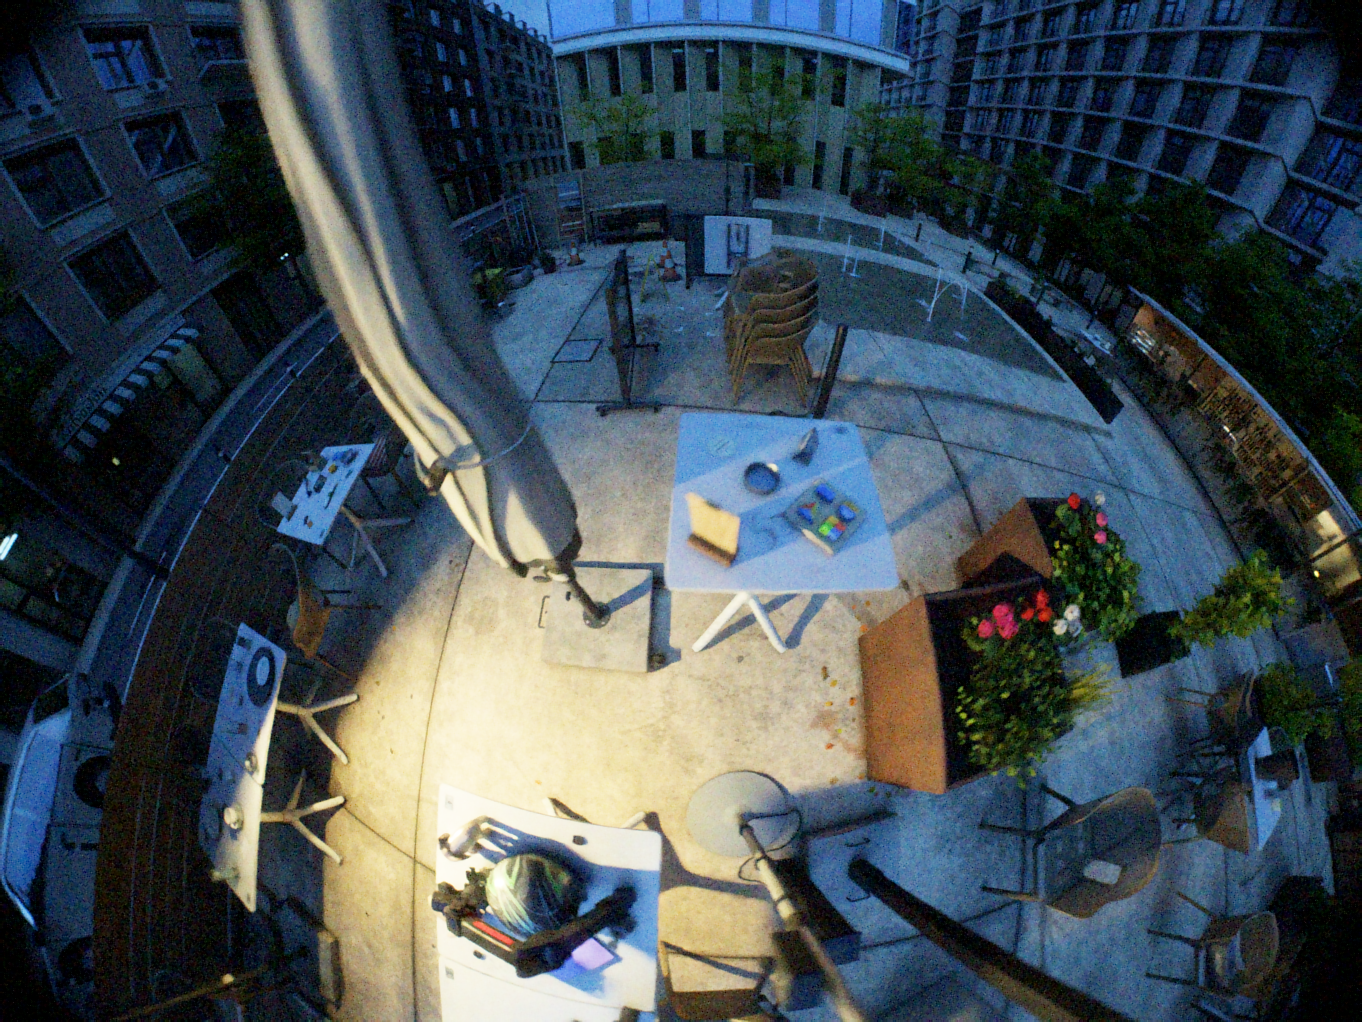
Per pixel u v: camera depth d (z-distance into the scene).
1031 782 0.955
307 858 0.646
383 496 2.433
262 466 1.581
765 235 3.239
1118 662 1.164
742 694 1.603
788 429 1.120
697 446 1.086
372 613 1.825
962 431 2.634
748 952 0.718
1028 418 2.800
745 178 4.161
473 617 1.856
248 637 0.927
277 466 1.748
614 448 2.578
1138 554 1.628
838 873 0.893
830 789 1.256
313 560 2.050
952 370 3.113
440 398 0.522
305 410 2.015
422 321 0.412
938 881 0.777
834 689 1.571
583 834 0.708
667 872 1.049
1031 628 0.847
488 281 4.109
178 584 0.737
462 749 1.387
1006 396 2.897
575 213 5.566
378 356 0.406
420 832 1.030
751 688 1.618
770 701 1.571
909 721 1.052
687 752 1.441
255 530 1.508
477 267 3.554
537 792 1.291
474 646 1.751
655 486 2.366
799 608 1.851
